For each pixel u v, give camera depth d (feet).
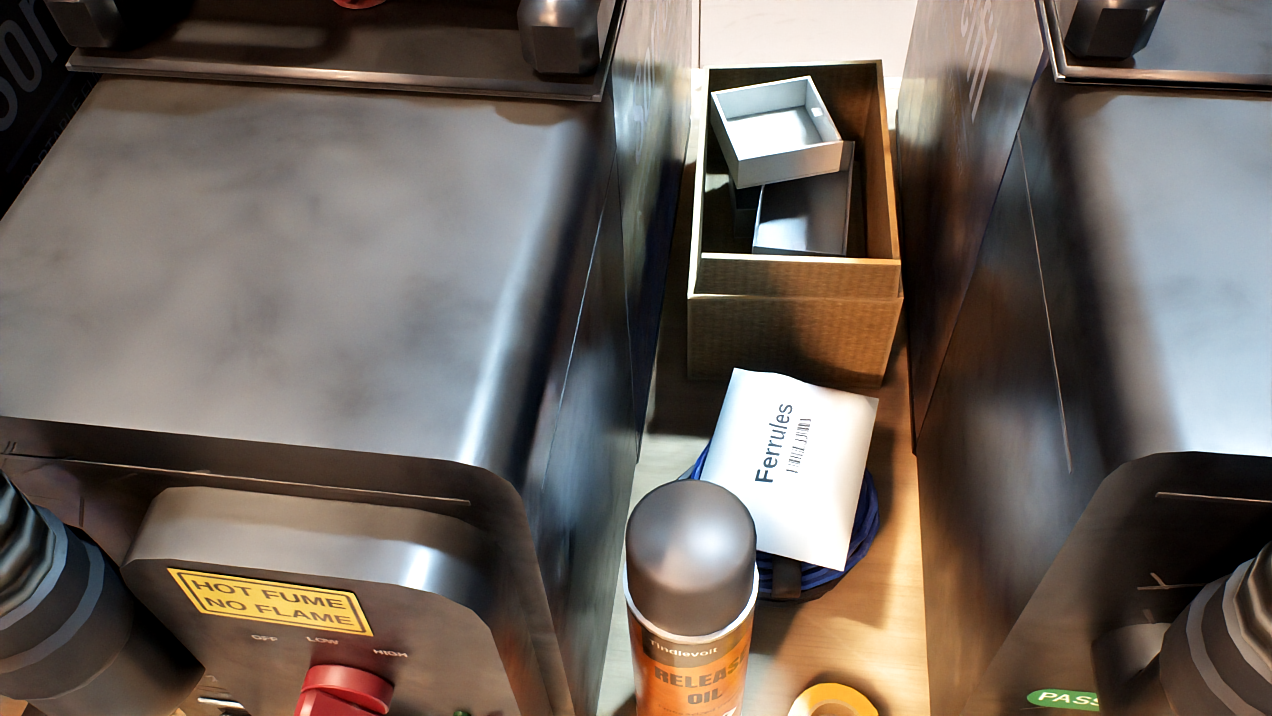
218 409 1.215
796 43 7.391
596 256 1.603
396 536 1.242
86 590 1.272
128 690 1.399
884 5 7.073
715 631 1.642
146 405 1.222
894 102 3.364
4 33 2.143
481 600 1.257
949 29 2.395
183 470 1.268
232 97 1.566
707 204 3.090
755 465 2.148
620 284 1.909
